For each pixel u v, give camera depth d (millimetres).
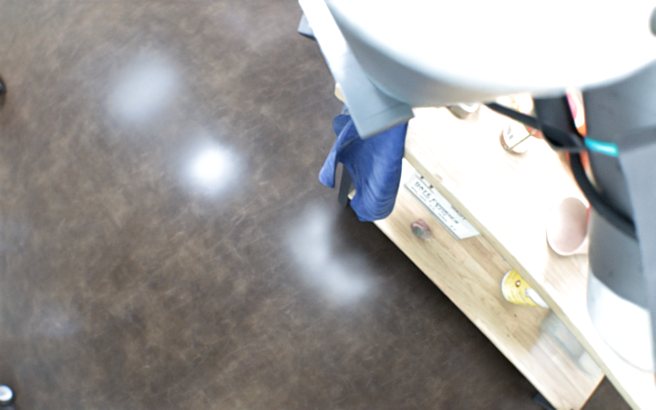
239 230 1218
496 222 417
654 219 76
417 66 59
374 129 192
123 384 1103
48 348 1118
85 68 1362
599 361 392
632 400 372
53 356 1113
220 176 1257
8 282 1166
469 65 51
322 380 1118
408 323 1156
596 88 97
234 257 1199
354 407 1100
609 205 98
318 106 1312
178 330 1147
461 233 931
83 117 1311
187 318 1156
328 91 1325
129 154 1275
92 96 1330
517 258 408
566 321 405
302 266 1194
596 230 116
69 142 1288
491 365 1124
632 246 94
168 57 1362
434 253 985
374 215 668
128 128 1297
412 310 1165
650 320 84
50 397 1077
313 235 1215
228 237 1213
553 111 145
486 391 1105
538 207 421
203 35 1383
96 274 1182
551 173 430
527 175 429
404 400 1104
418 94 106
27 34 1425
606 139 98
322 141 1284
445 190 433
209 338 1143
